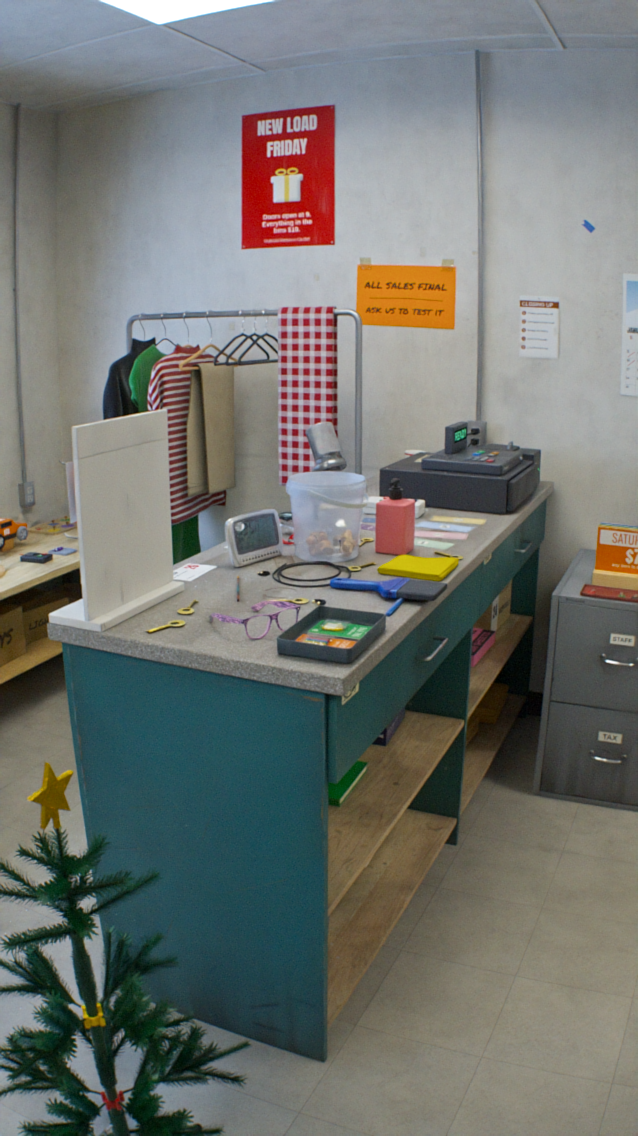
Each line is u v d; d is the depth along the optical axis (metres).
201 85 3.352
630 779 2.727
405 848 2.435
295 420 3.243
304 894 1.635
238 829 1.657
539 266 3.027
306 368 3.172
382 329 3.342
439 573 1.988
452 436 2.812
